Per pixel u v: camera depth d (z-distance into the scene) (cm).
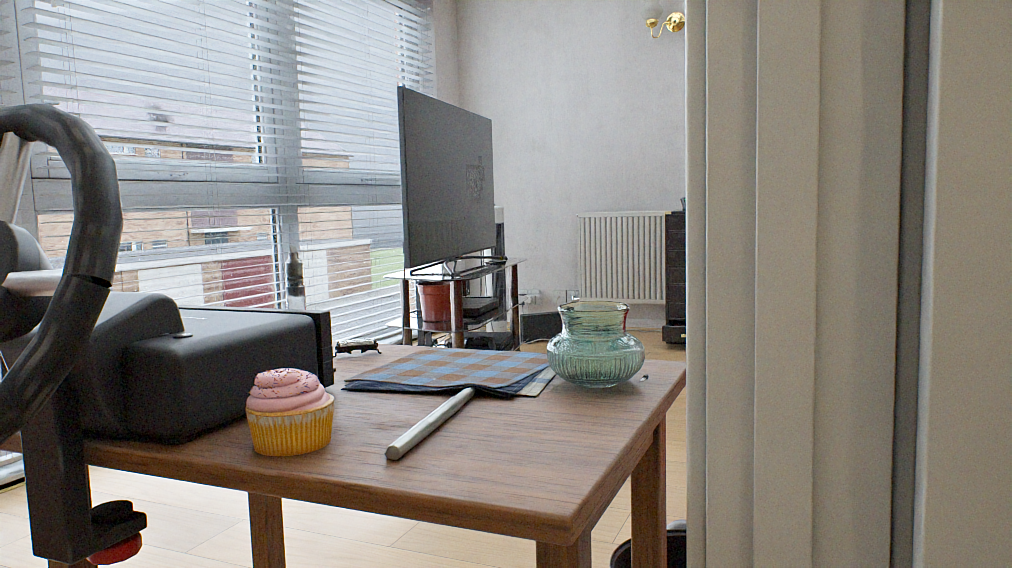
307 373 53.0
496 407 60.9
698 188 43.9
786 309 40.8
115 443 54.2
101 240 43.4
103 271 43.1
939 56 34.0
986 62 33.2
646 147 428.4
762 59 39.8
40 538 54.0
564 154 448.8
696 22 42.9
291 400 50.1
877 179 39.2
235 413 57.3
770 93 39.8
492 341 342.9
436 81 444.4
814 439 42.0
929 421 35.8
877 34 38.5
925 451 36.1
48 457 52.6
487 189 381.3
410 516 43.5
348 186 371.3
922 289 37.7
